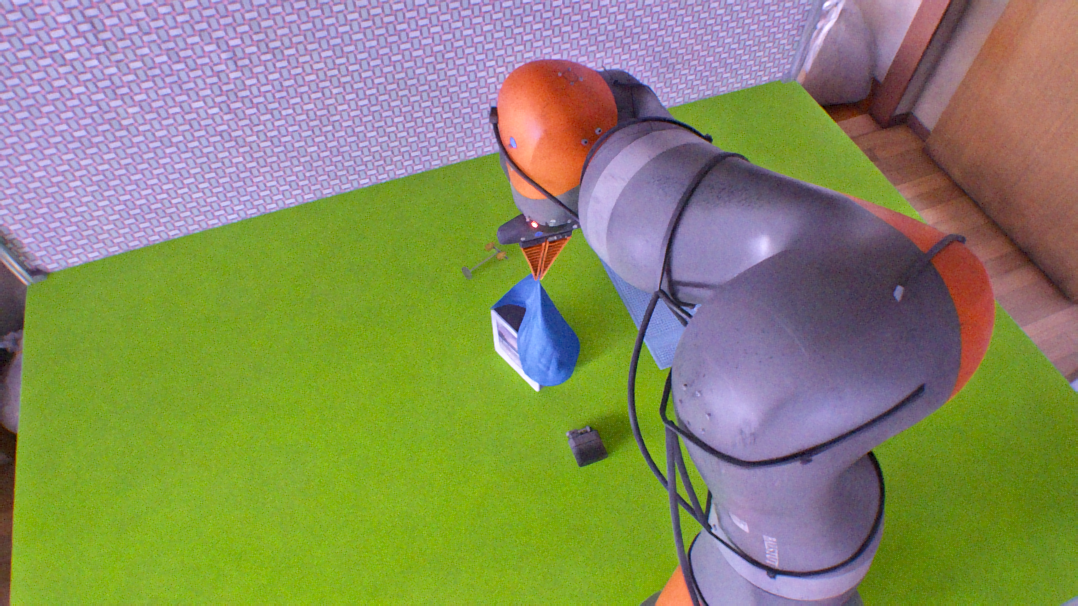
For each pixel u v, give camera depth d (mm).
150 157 1298
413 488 1160
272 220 1502
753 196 491
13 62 1068
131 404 1246
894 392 376
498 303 1085
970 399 1258
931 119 2836
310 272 1421
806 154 1628
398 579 1075
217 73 1216
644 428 1225
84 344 1318
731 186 500
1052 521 1127
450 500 1149
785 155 1626
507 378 1281
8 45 1046
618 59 1537
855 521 479
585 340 1329
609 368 1294
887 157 2853
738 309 395
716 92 1742
